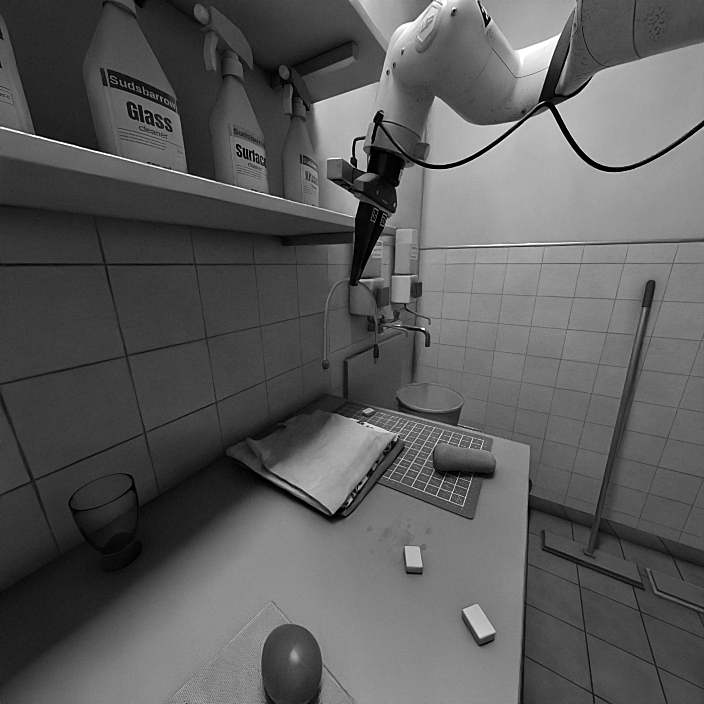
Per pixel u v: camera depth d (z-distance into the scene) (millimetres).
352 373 1174
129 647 358
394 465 677
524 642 1112
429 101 378
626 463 1438
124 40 337
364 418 884
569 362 1452
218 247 628
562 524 1615
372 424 851
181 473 631
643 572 1363
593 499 1551
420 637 367
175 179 302
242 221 511
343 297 1071
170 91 378
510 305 1518
